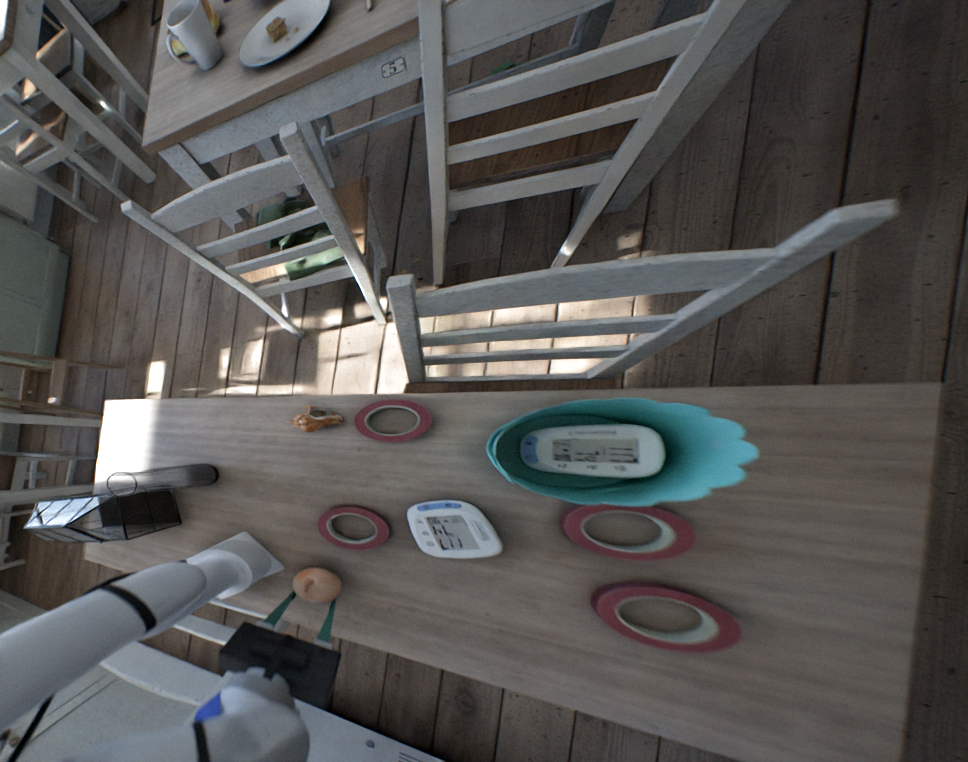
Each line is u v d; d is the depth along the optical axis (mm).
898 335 774
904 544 324
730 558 372
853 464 340
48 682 231
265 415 643
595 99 686
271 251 1006
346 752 1073
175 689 570
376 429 550
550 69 507
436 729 1130
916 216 773
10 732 1199
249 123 788
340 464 573
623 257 996
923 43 784
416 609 507
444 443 505
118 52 2138
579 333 495
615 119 583
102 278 2064
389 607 524
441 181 752
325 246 802
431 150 667
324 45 638
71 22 1466
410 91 1304
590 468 391
